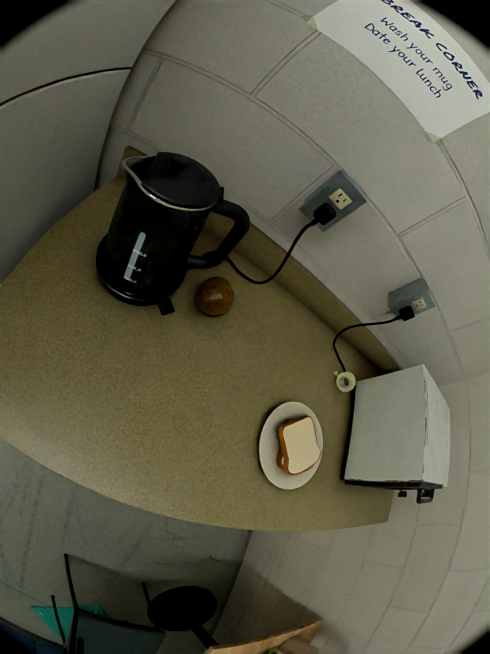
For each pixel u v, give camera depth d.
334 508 0.512
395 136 0.245
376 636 0.264
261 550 1.079
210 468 0.382
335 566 0.706
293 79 0.218
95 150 0.339
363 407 0.611
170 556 0.916
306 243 0.516
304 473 0.478
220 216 0.494
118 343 0.359
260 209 0.474
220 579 0.985
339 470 0.561
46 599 0.348
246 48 0.175
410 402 0.491
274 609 0.701
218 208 0.298
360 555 0.664
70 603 0.430
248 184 0.428
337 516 0.510
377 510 0.622
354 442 0.573
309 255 0.542
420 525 0.557
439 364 0.706
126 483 0.296
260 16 0.106
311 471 0.489
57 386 0.282
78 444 0.275
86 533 0.737
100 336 0.344
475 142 0.160
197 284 0.482
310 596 0.655
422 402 0.461
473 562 0.249
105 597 0.584
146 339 0.390
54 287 0.313
